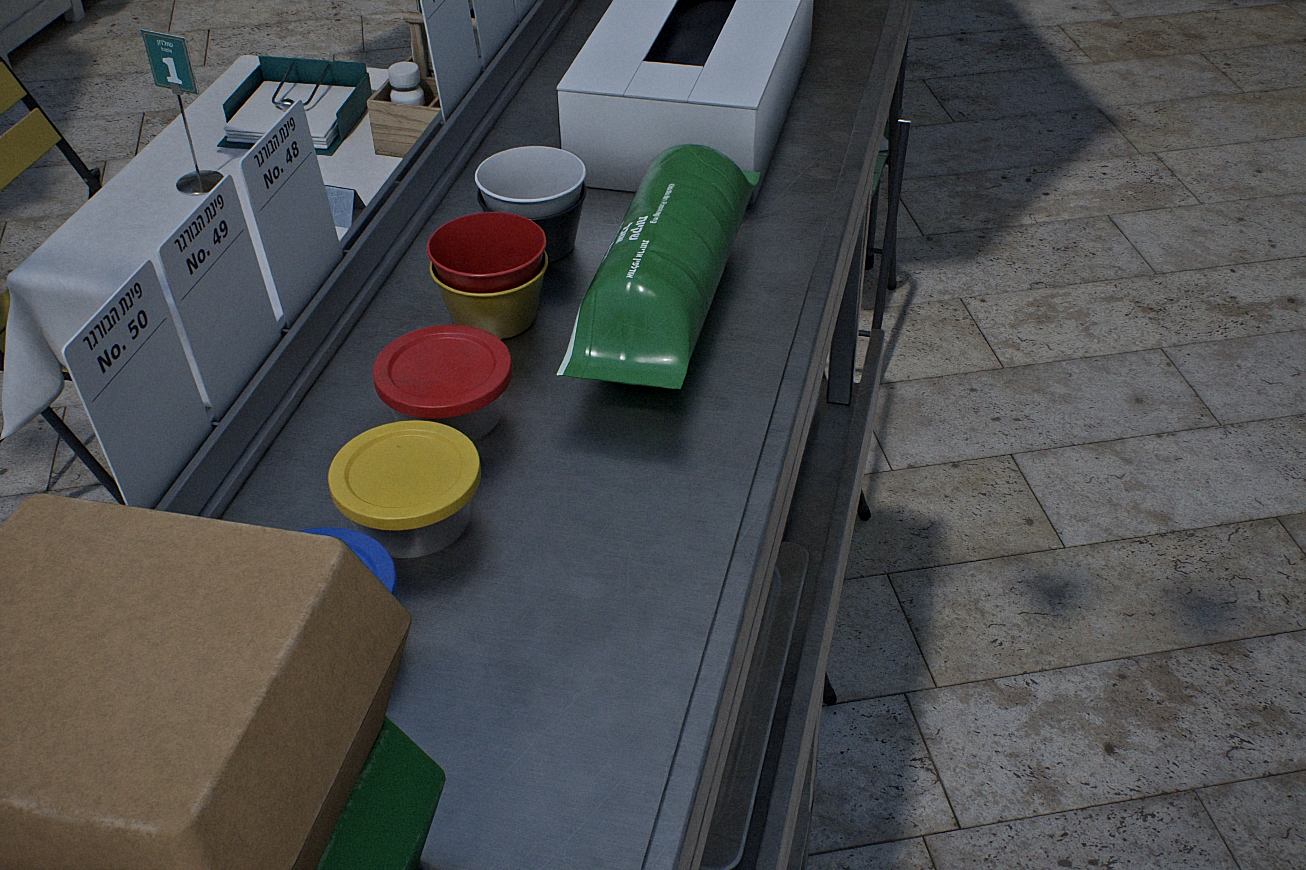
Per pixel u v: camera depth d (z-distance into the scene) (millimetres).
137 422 599
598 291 685
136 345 594
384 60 4156
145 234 2018
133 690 365
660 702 560
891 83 978
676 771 498
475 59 927
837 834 2099
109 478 2392
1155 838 2085
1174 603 2446
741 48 869
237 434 664
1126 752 2205
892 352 3016
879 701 2290
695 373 725
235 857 348
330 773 388
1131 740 2223
